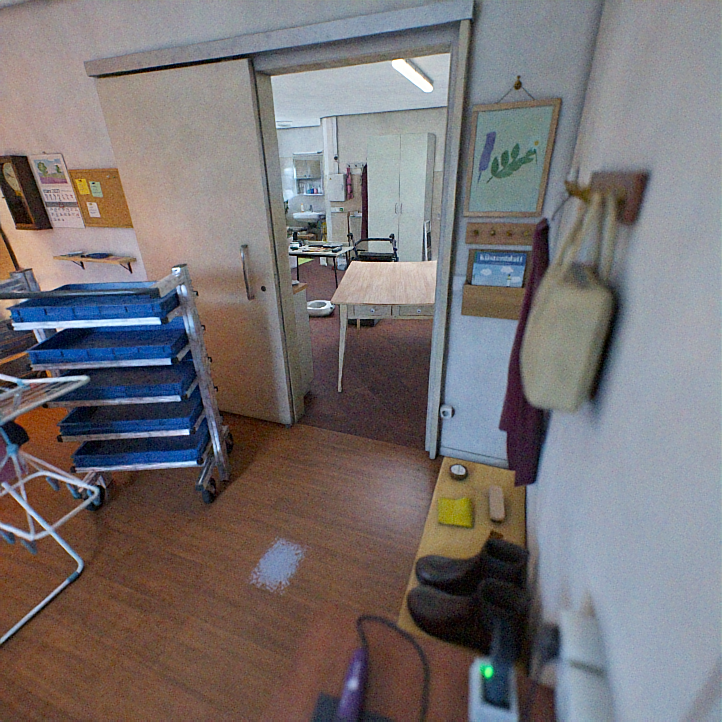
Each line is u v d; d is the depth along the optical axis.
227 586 1.639
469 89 1.580
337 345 3.926
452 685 0.673
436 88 4.471
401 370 3.390
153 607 1.570
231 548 1.805
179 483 2.199
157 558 1.770
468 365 2.068
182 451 1.892
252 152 1.962
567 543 0.728
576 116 1.496
